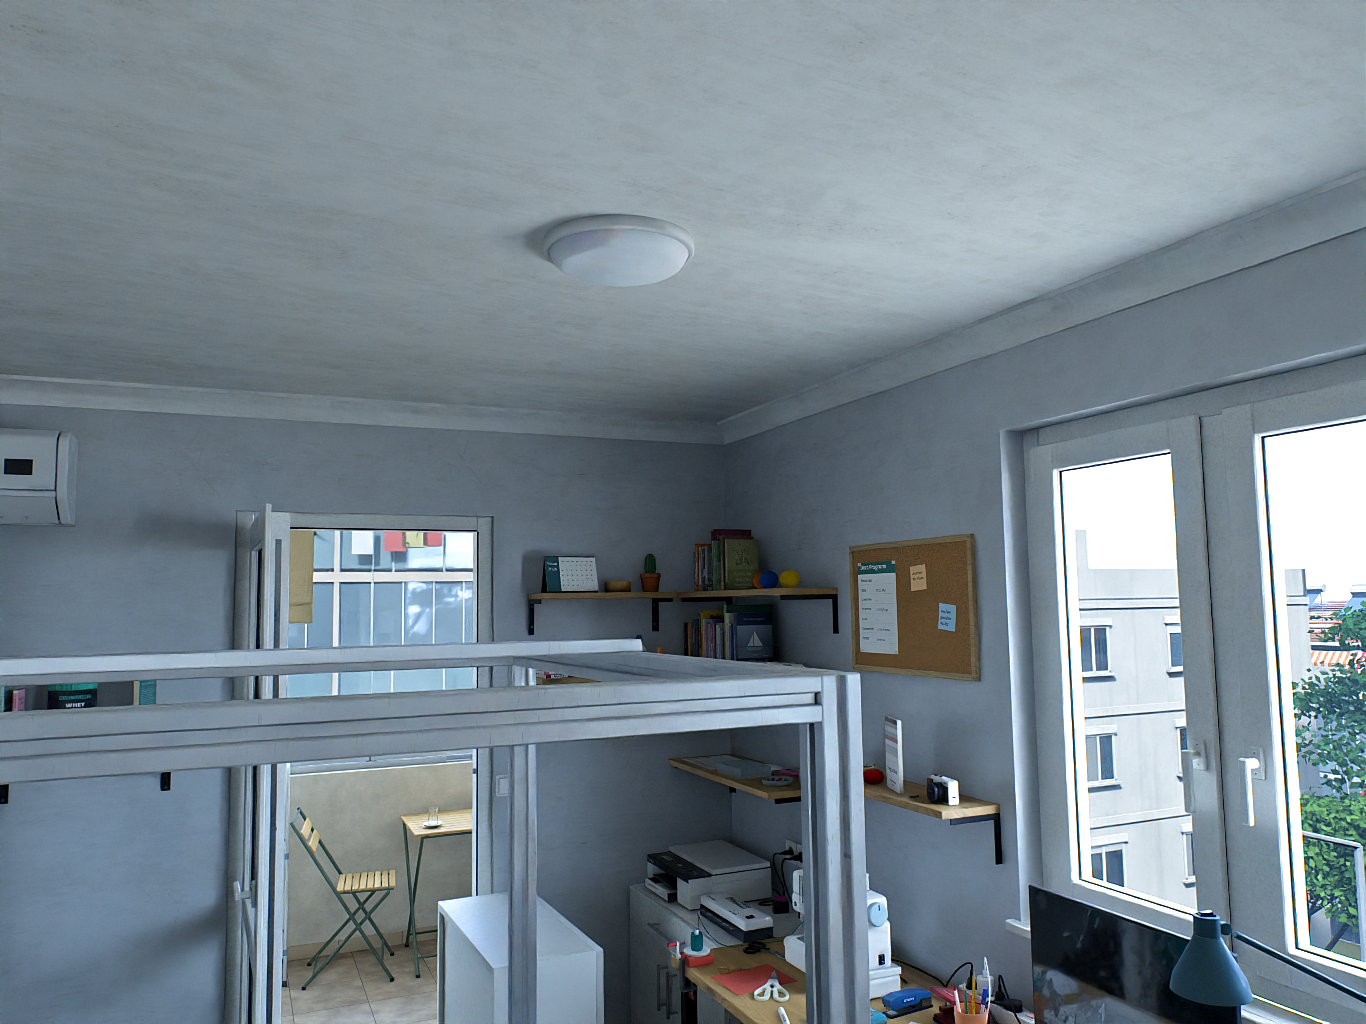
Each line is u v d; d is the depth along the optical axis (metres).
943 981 2.859
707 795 4.158
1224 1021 1.907
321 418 3.646
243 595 3.527
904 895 3.115
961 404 2.919
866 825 3.309
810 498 3.677
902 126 1.619
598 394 3.644
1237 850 2.176
